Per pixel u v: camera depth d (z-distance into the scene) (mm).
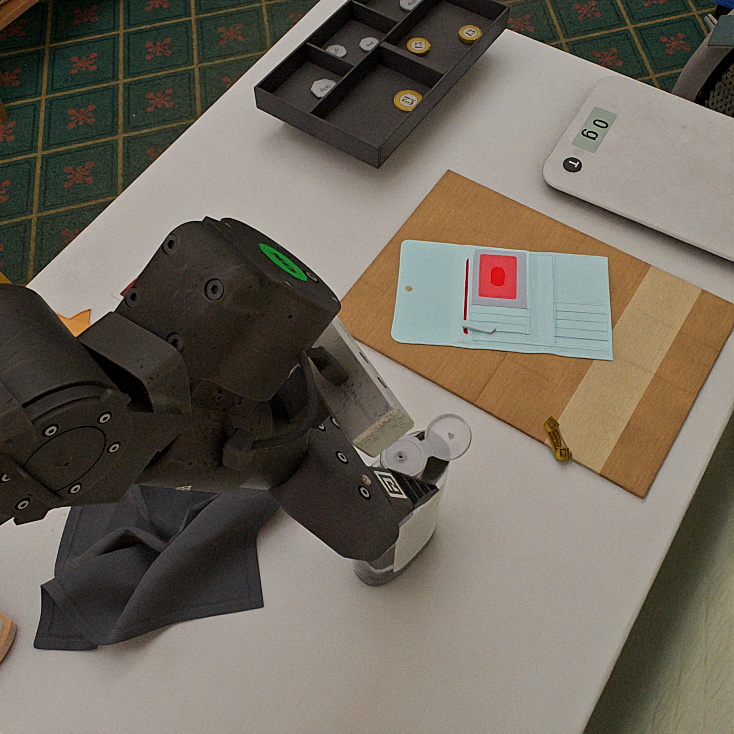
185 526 609
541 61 904
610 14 2083
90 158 1841
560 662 590
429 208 795
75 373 263
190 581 606
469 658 591
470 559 627
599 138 821
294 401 380
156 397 289
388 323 729
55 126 1890
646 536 636
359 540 393
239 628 602
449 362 709
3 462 245
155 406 291
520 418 682
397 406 357
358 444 357
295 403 380
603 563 626
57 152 1850
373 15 864
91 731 568
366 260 769
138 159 1839
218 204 803
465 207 795
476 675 586
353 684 583
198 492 644
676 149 814
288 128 854
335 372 355
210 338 296
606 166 803
